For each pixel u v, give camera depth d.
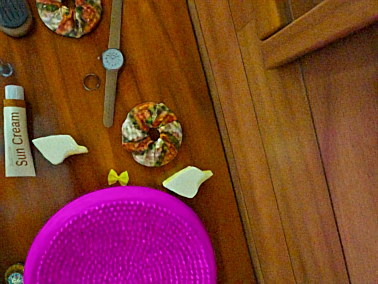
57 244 0.384
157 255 0.409
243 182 0.413
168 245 0.400
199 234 0.404
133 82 0.425
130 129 0.419
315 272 0.300
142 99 0.428
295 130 0.268
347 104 0.205
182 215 0.397
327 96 0.221
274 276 0.397
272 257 0.387
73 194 0.426
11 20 0.384
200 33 0.415
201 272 0.409
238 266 0.455
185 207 0.406
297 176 0.285
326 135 0.232
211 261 0.408
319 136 0.240
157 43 0.425
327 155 0.237
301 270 0.325
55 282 0.397
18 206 0.419
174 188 0.407
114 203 0.376
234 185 0.448
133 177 0.432
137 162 0.432
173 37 0.427
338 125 0.218
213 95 0.432
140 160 0.425
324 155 0.241
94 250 0.398
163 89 0.430
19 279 0.404
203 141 0.439
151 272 0.411
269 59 0.249
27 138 0.400
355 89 0.196
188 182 0.408
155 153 0.427
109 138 0.426
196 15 0.412
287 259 0.349
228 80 0.372
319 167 0.251
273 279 0.403
